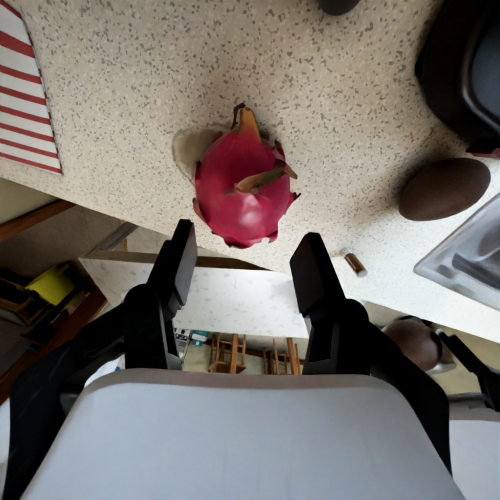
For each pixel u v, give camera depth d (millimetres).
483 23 80
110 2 108
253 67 130
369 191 184
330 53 119
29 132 165
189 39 121
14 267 1869
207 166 117
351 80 128
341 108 142
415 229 206
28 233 1478
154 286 67
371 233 216
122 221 1302
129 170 191
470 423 113
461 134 128
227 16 111
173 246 72
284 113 149
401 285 270
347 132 153
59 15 113
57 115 157
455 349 132
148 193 208
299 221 215
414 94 127
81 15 112
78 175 198
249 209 117
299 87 136
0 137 169
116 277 535
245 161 107
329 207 200
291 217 213
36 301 1396
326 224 214
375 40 110
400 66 117
